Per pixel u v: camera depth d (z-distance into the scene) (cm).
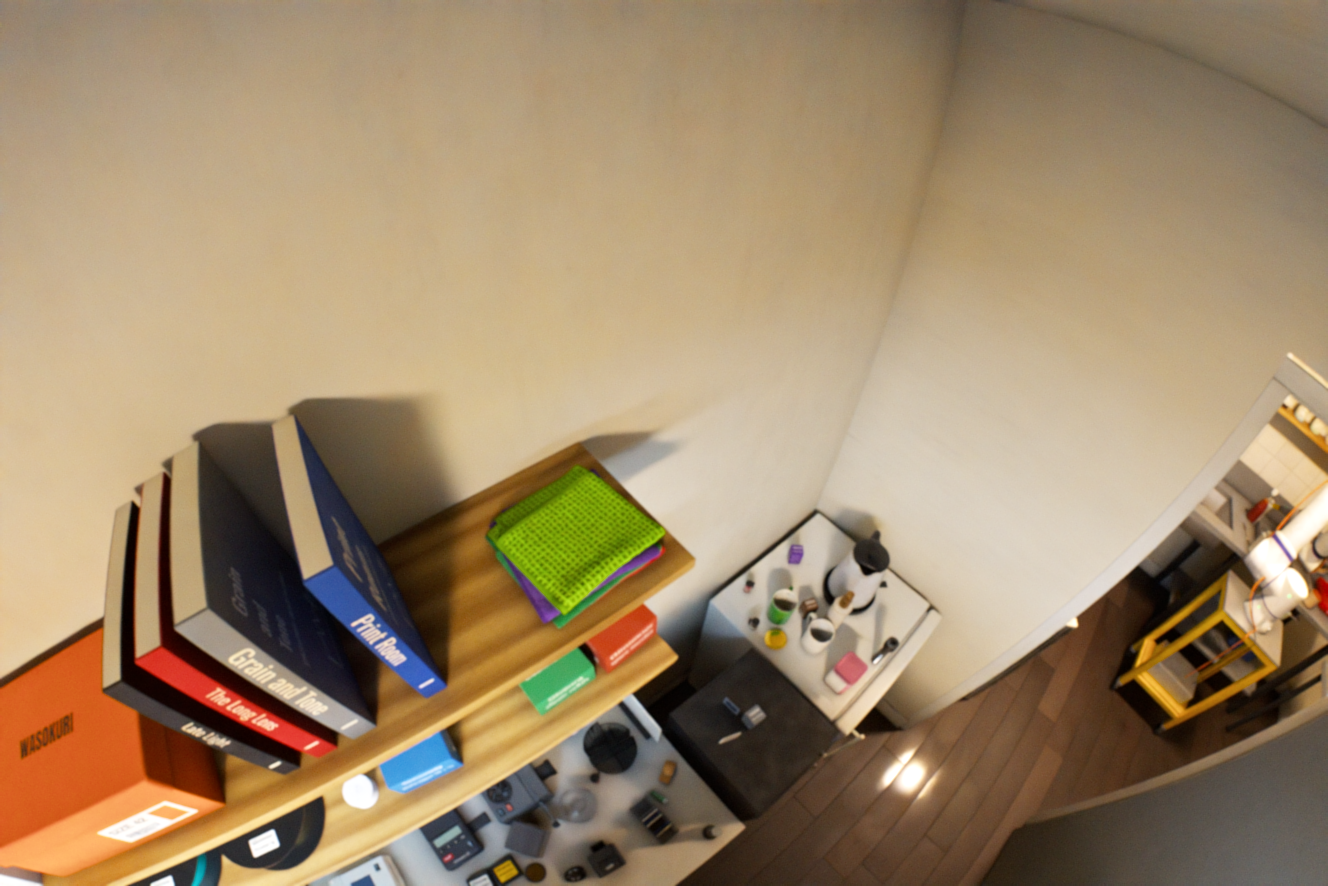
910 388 123.0
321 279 36.0
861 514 158.3
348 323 39.9
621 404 71.5
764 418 104.1
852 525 164.1
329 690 34.6
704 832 101.1
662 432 82.4
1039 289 83.1
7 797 16.3
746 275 72.2
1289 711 121.5
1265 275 41.8
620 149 46.8
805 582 150.4
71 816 18.3
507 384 56.3
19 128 13.1
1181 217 52.0
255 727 29.6
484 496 62.6
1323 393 36.9
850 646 133.6
